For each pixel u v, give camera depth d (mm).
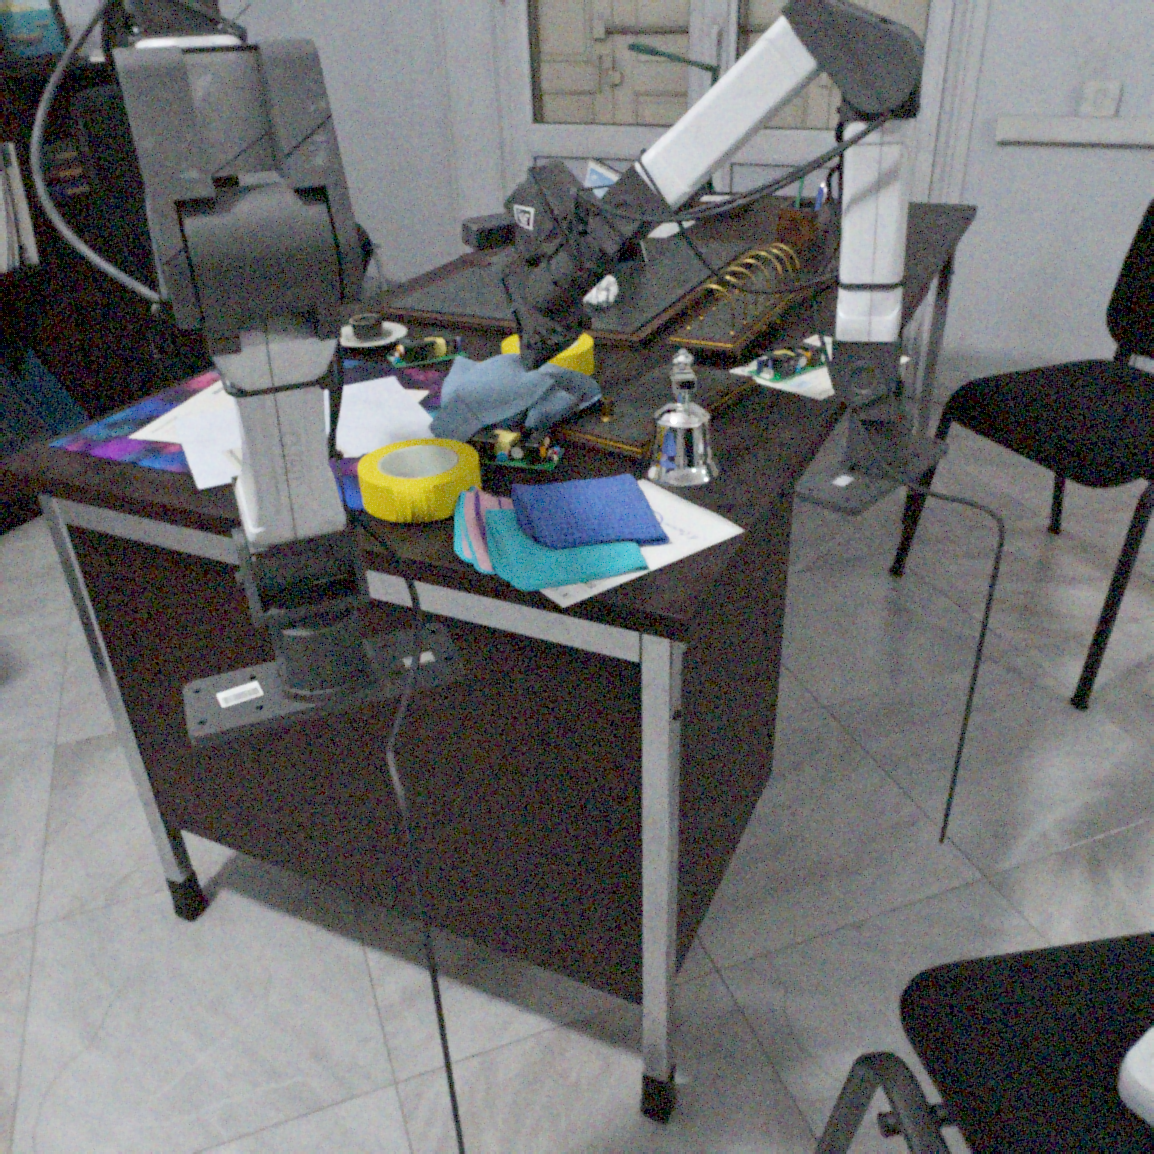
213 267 477
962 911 1508
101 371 2784
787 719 1905
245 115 508
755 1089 1281
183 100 467
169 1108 1286
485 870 1170
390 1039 1358
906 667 2032
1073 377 2042
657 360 1392
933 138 2889
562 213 1006
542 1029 1364
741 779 1309
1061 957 886
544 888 1138
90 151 1940
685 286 1651
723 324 1395
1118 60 2639
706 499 1024
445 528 990
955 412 2041
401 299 1651
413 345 1393
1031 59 2719
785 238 1681
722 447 1133
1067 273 2922
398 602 1014
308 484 636
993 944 1456
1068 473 1804
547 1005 1395
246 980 1447
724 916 1515
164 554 1150
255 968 1464
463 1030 1366
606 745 990
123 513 1097
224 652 1189
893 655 2069
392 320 1598
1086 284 2915
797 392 1269
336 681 739
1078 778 1742
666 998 1132
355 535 728
